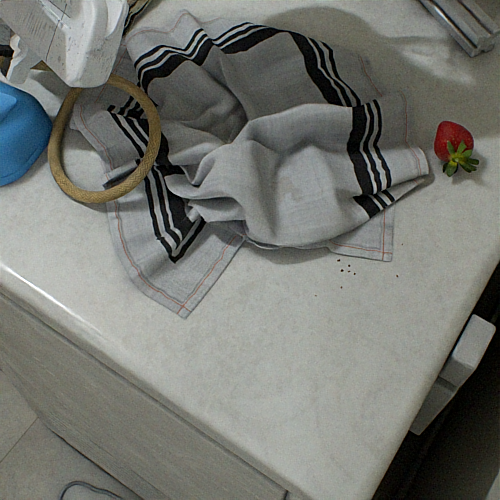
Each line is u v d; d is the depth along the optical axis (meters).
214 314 0.583
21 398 1.403
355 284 0.603
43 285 0.591
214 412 0.541
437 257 0.620
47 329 0.636
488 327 0.598
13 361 0.922
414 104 0.713
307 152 0.652
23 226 0.620
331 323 0.583
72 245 0.612
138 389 0.609
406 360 0.568
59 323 0.585
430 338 0.579
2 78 0.710
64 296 0.586
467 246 0.627
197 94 0.701
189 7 0.775
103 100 0.698
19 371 0.962
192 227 0.622
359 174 0.650
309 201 0.617
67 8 0.538
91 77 0.553
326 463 0.523
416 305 0.595
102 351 0.572
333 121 0.644
